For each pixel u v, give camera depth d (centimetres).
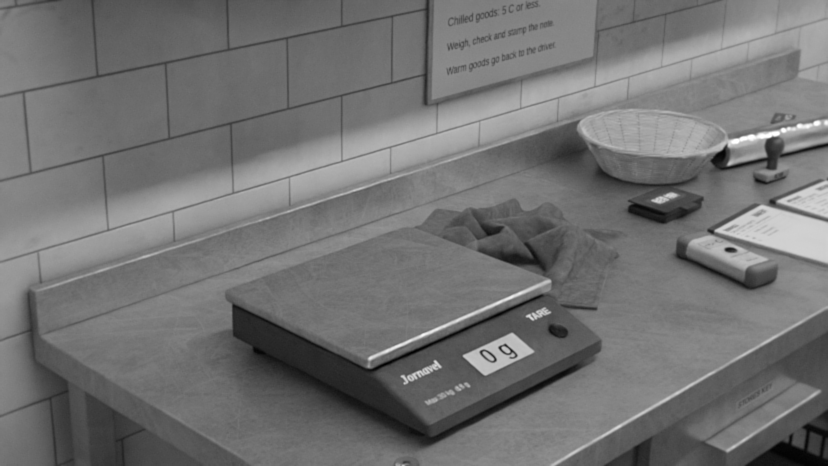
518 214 205.3
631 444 152.5
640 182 222.6
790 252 195.5
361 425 148.7
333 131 196.9
